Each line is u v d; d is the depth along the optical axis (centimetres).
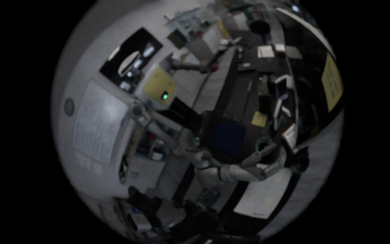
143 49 130.5
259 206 18.3
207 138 58.4
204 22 203.9
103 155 95.2
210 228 11.4
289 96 35.4
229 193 31.9
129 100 137.7
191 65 79.8
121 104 126.3
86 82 67.7
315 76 6.6
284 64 43.3
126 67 40.8
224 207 27.7
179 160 150.7
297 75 19.4
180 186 49.2
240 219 17.8
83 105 67.7
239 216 19.7
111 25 65.6
